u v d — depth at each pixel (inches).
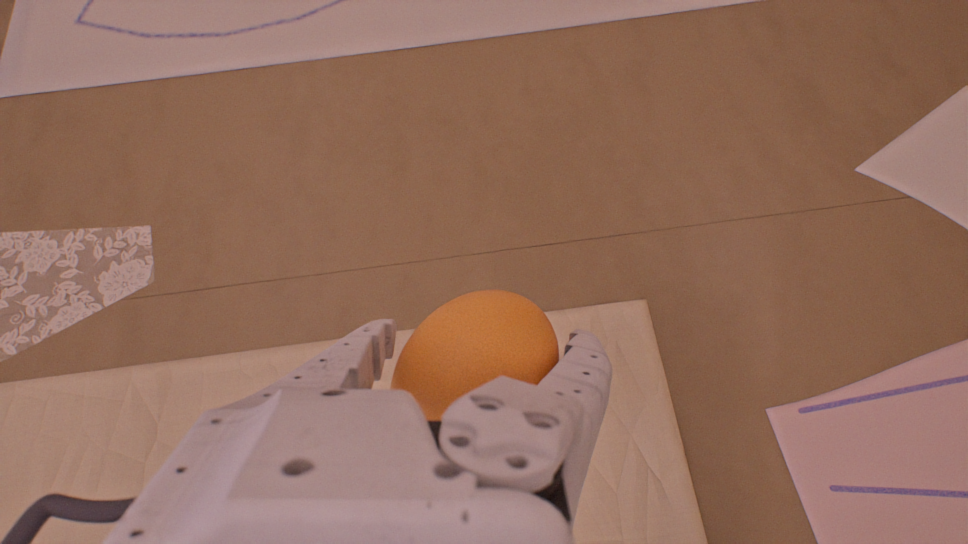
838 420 13.67
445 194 16.66
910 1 18.57
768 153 16.65
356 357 5.50
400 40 18.98
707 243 15.65
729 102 17.42
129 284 15.99
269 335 15.24
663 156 16.80
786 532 12.84
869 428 13.57
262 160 17.44
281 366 14.85
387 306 15.40
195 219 16.74
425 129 17.59
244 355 15.01
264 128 17.91
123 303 15.81
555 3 19.28
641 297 15.14
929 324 14.49
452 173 16.93
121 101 18.59
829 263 15.25
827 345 14.41
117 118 18.33
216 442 3.79
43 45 19.62
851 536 12.72
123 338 15.41
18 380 15.10
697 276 15.29
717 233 15.75
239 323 15.42
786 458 13.40
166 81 18.83
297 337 15.18
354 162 17.25
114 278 16.09
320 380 5.03
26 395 14.89
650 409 13.97
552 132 17.32
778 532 12.85
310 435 3.40
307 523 2.90
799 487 13.15
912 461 13.25
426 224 16.31
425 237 16.15
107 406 14.67
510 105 17.79
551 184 16.62
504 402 3.83
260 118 18.06
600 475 13.44
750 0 18.88
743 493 13.18
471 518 2.92
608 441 13.72
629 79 17.95
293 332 15.24
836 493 13.07
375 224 16.39
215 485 3.23
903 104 17.07
